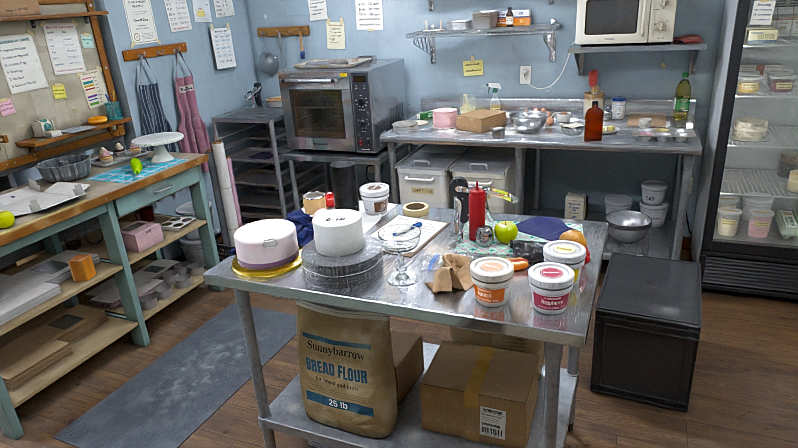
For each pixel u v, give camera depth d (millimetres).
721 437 2237
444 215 2193
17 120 2952
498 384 1887
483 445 1906
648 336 2333
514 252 1772
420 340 2227
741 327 2917
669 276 2603
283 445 2352
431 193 3540
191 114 3953
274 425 2081
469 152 3773
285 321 3253
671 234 3453
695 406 2407
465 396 1868
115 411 2614
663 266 2696
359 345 1861
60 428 2538
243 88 4482
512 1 3646
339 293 1668
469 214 1918
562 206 4014
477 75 3910
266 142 4665
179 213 3739
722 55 3055
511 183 3534
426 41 3963
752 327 2911
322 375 1956
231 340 3107
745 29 2686
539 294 1473
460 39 3865
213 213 4295
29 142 2919
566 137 3173
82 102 3284
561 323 1446
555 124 3482
